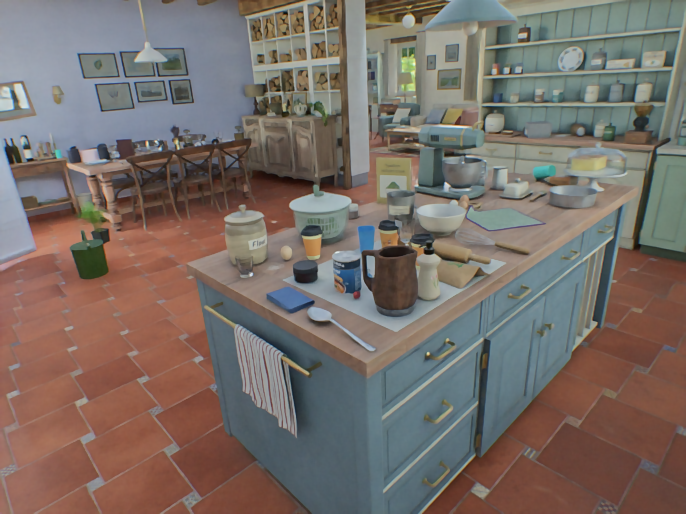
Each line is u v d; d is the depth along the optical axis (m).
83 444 2.106
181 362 2.683
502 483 1.773
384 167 2.249
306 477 1.538
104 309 3.398
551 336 2.024
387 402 1.249
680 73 3.577
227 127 7.499
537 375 2.016
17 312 3.437
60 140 5.903
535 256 1.594
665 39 3.630
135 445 2.078
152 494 1.821
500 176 2.408
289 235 1.932
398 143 9.682
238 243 1.590
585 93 4.016
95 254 3.923
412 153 9.115
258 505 1.745
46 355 2.843
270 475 1.875
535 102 4.325
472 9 1.555
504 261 1.539
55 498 1.831
